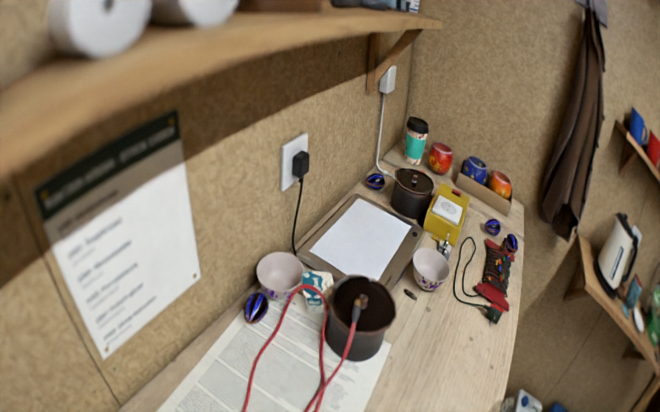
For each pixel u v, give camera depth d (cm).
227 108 48.0
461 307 64.1
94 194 36.2
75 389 43.5
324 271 71.5
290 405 53.0
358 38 69.4
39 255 32.9
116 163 37.1
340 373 56.6
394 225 80.9
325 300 61.2
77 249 36.8
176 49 18.4
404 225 80.9
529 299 101.5
